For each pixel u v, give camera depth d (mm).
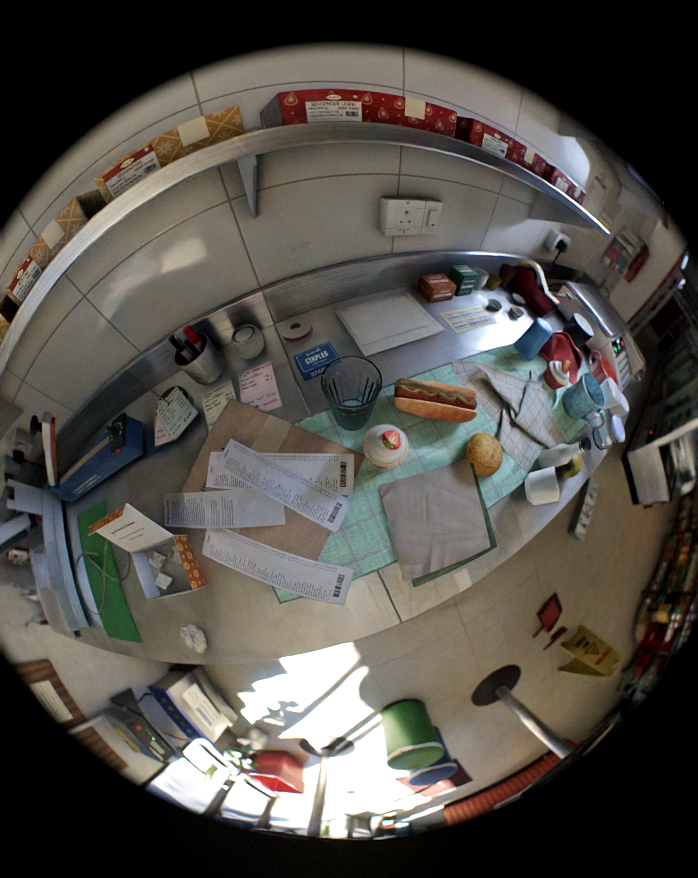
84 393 323
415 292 494
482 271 460
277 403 410
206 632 284
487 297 494
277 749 575
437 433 379
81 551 320
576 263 470
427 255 414
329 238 332
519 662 758
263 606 305
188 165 53
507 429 364
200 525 344
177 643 269
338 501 349
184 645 269
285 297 418
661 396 819
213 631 286
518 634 850
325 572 319
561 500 324
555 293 531
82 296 168
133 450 361
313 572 317
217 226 227
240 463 374
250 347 413
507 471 351
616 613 626
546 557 1000
